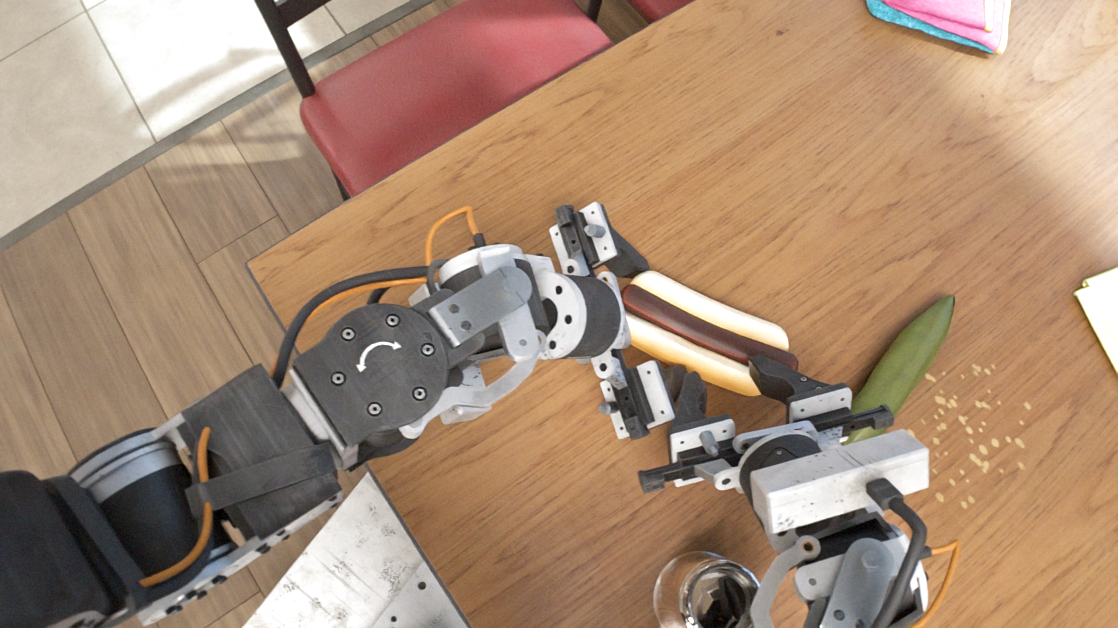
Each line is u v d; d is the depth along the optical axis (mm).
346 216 682
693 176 700
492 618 571
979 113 730
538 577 582
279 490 370
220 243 1478
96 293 1440
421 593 816
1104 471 611
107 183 1520
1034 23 771
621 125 717
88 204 1505
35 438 1342
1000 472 611
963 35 743
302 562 834
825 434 507
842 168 705
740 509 601
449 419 497
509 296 422
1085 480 609
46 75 1613
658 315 609
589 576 582
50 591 257
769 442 479
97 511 327
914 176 704
